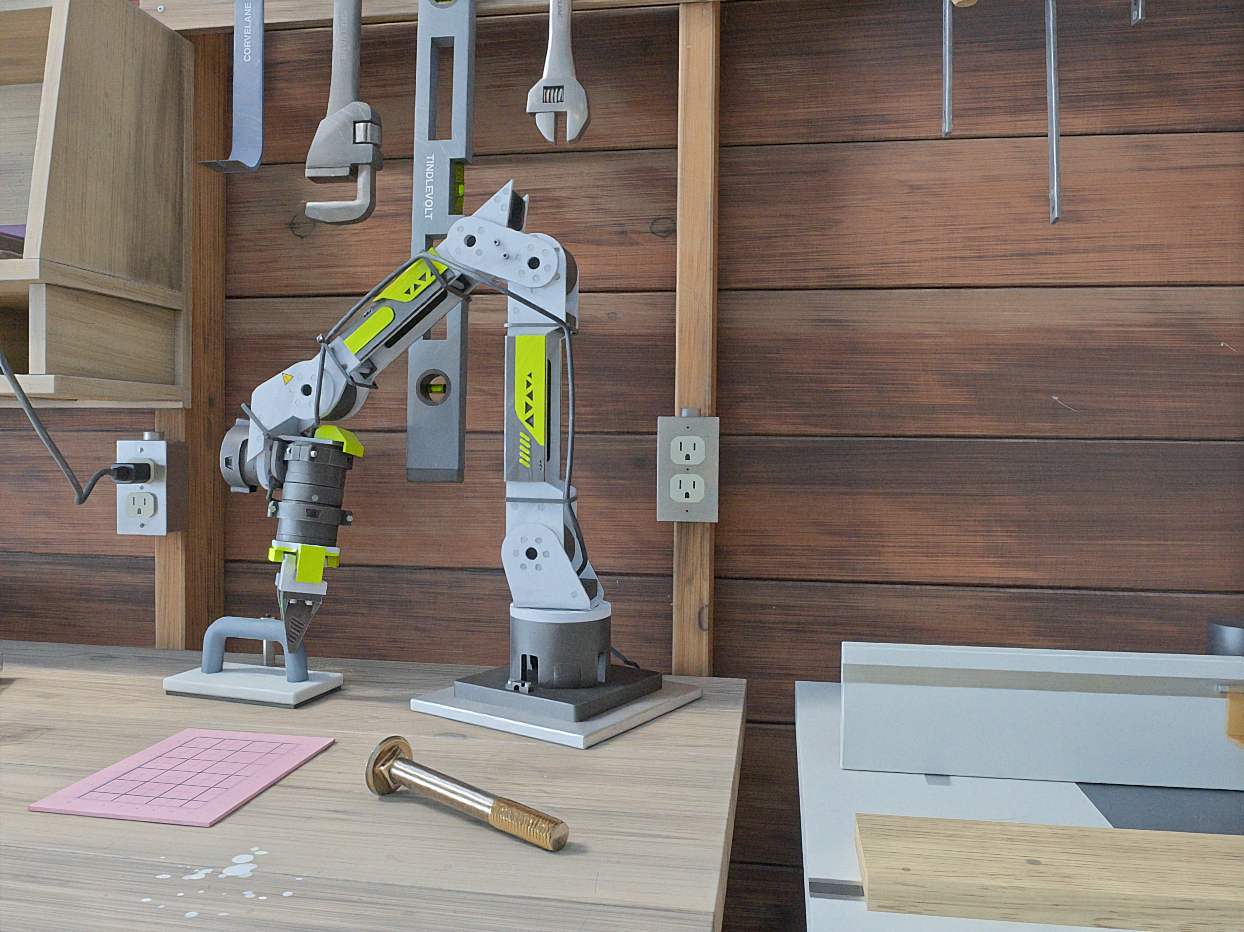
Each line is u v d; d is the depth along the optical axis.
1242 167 1.023
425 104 1.009
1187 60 1.029
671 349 1.124
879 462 1.090
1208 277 1.030
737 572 1.117
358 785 0.696
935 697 0.727
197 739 0.784
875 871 0.522
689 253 1.031
